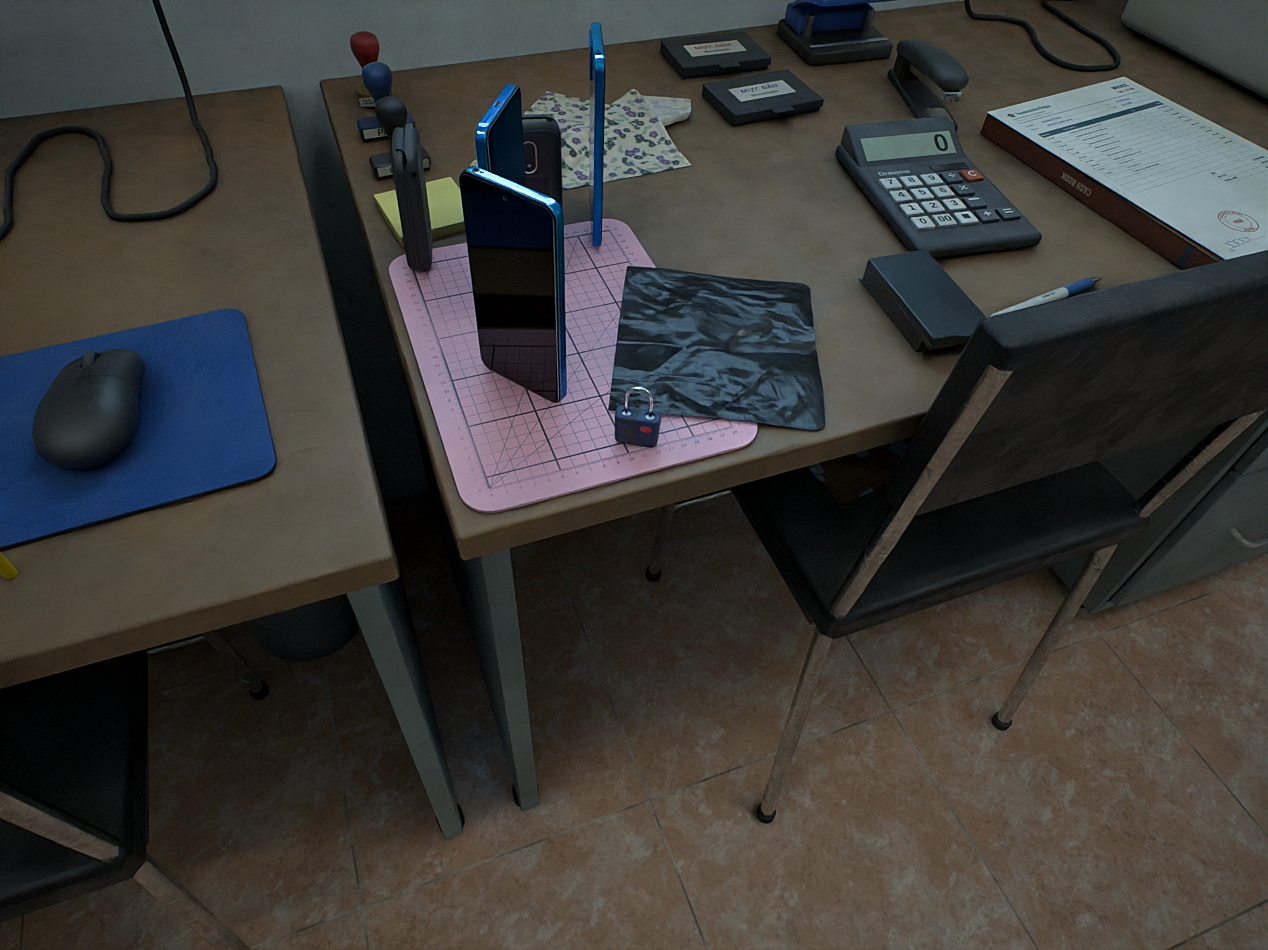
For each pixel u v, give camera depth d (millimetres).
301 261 715
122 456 561
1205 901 1105
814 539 866
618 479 565
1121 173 806
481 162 553
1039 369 534
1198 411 697
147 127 852
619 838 1131
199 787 1156
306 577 509
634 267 716
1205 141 854
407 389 1260
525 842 1123
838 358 656
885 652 1329
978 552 862
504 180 498
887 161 824
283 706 1237
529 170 685
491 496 550
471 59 982
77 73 854
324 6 888
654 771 1192
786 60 1007
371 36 851
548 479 561
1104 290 542
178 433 576
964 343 651
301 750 1195
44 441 532
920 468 614
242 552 519
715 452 582
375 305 1184
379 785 1166
